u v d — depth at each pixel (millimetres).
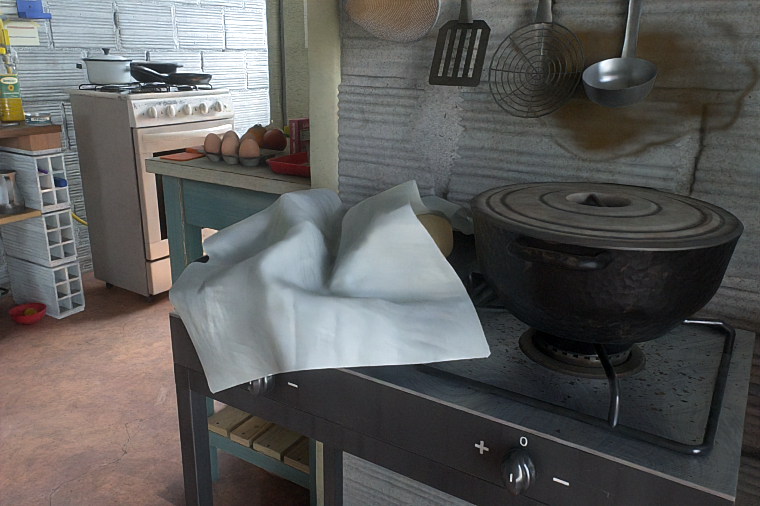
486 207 614
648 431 527
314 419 659
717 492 459
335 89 1015
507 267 572
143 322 2570
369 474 1201
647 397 577
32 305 2606
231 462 1727
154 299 2797
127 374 2174
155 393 2058
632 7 760
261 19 3718
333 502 1112
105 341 2408
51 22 2749
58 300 2567
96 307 2708
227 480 1657
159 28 3177
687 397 579
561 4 811
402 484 1161
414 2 848
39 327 2517
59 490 1620
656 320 543
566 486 522
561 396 576
